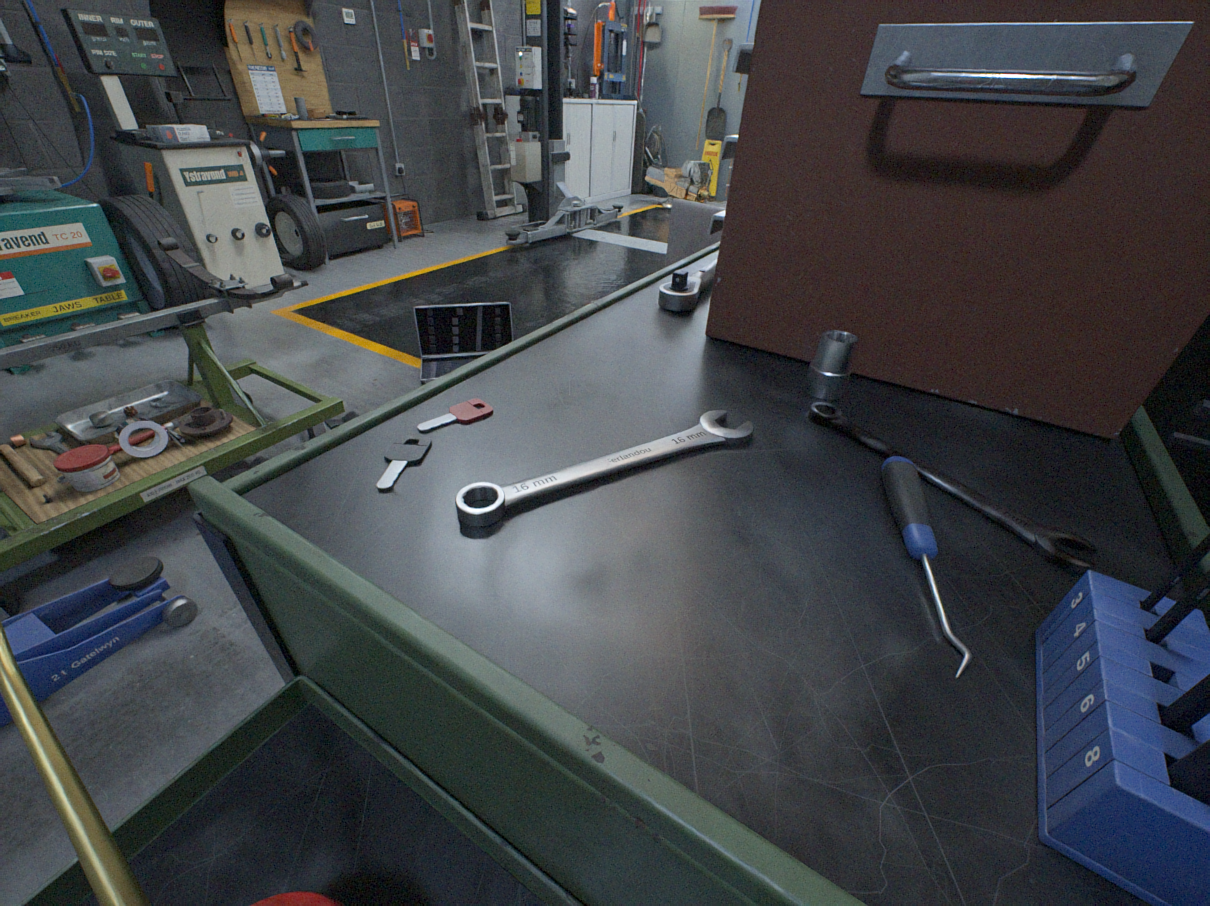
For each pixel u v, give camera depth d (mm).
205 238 2965
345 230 3895
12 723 1078
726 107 6493
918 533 258
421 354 2538
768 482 306
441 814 282
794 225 400
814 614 229
